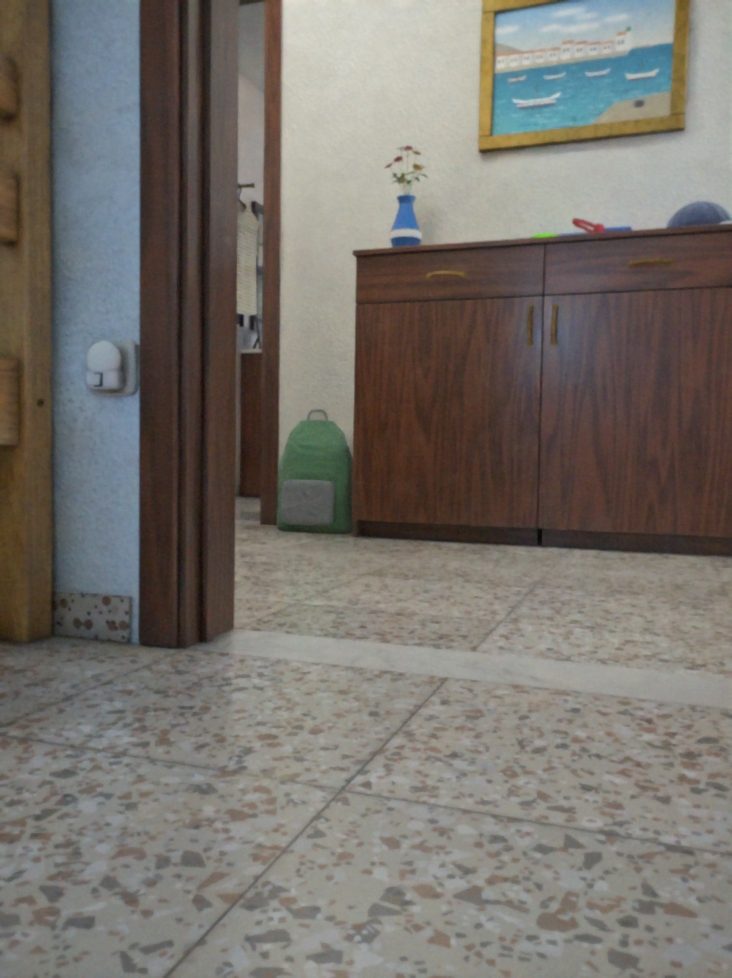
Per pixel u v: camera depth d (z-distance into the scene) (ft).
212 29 4.127
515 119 9.417
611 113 9.072
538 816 2.312
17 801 2.359
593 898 1.896
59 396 4.343
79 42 4.213
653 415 8.230
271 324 10.521
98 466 4.279
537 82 9.321
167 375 4.072
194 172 4.083
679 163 8.895
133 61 4.113
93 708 3.190
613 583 6.411
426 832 2.203
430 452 9.006
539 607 5.379
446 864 2.037
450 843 2.145
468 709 3.246
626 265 8.260
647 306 8.209
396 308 9.071
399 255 9.036
